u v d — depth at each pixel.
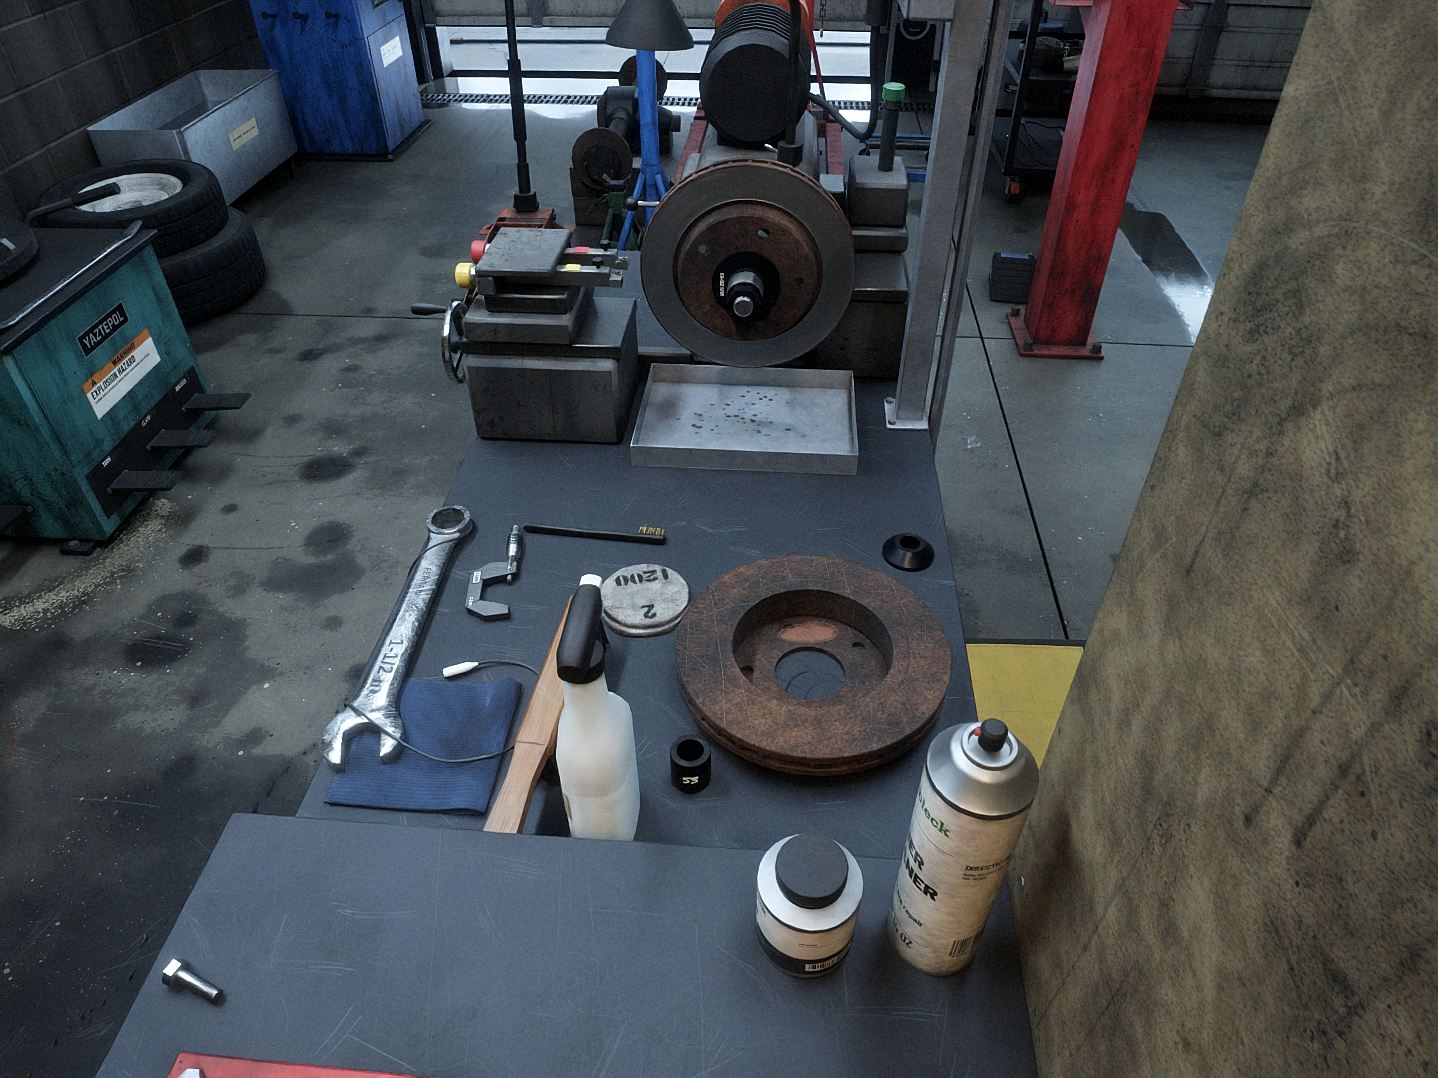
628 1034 0.636
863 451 1.369
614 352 1.299
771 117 1.332
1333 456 0.319
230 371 3.073
